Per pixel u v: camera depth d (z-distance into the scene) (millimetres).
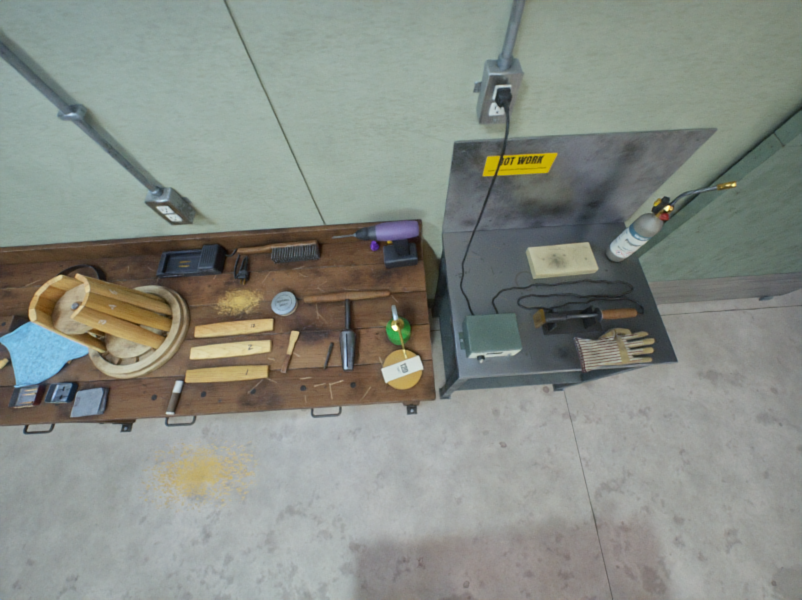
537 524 1554
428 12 566
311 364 1025
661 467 1640
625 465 1647
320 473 1658
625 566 1481
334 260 1174
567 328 1053
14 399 984
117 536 1559
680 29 613
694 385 1798
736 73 701
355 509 1593
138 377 1017
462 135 819
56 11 523
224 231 1132
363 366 1020
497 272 1143
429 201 1053
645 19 594
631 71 687
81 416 972
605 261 1154
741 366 1834
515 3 539
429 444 1704
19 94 643
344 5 549
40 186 877
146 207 989
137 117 712
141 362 1002
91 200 943
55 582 1486
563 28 602
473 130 806
